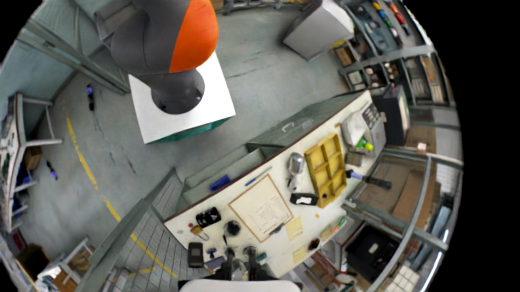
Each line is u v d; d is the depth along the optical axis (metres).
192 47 0.207
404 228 0.280
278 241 0.727
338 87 1.630
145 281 1.633
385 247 0.643
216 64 0.584
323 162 0.690
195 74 0.421
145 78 0.311
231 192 0.635
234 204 0.641
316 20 0.796
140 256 1.555
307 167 0.680
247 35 1.340
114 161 1.346
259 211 0.667
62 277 0.558
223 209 0.642
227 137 1.499
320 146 0.670
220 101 0.615
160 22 0.141
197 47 0.212
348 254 0.967
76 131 1.194
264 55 1.412
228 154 1.442
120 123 1.299
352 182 0.773
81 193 1.309
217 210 0.629
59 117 1.093
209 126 1.320
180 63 0.239
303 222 0.736
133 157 1.378
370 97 0.715
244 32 1.327
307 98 1.572
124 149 1.348
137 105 0.560
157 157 1.420
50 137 1.092
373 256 0.693
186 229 0.631
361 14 0.533
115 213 1.424
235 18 1.273
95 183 1.334
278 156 0.644
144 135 0.587
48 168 1.139
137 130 1.344
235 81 1.419
